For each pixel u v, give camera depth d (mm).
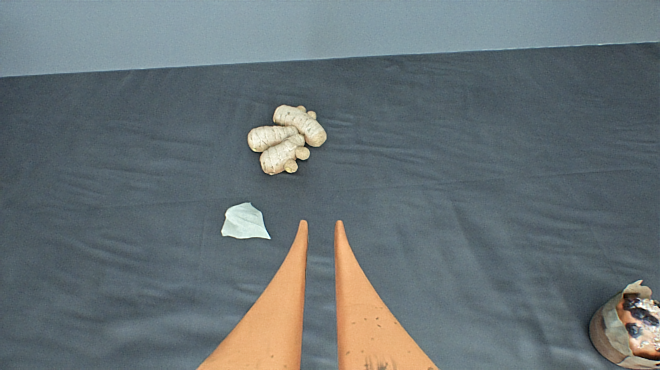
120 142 618
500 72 725
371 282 478
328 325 447
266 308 125
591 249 505
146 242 511
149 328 445
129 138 623
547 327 446
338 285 141
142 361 424
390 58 750
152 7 635
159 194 557
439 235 518
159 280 480
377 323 120
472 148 611
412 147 612
